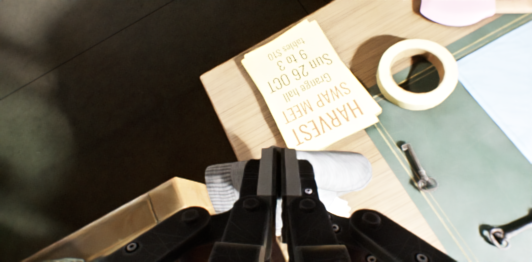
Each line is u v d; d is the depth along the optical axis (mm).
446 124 443
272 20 1470
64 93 1607
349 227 90
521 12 467
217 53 1479
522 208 391
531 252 375
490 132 427
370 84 486
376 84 484
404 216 417
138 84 1522
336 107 473
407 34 499
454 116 444
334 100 477
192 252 89
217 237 91
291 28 550
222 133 1340
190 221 89
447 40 482
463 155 425
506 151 415
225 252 73
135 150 1407
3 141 1594
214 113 1380
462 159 424
